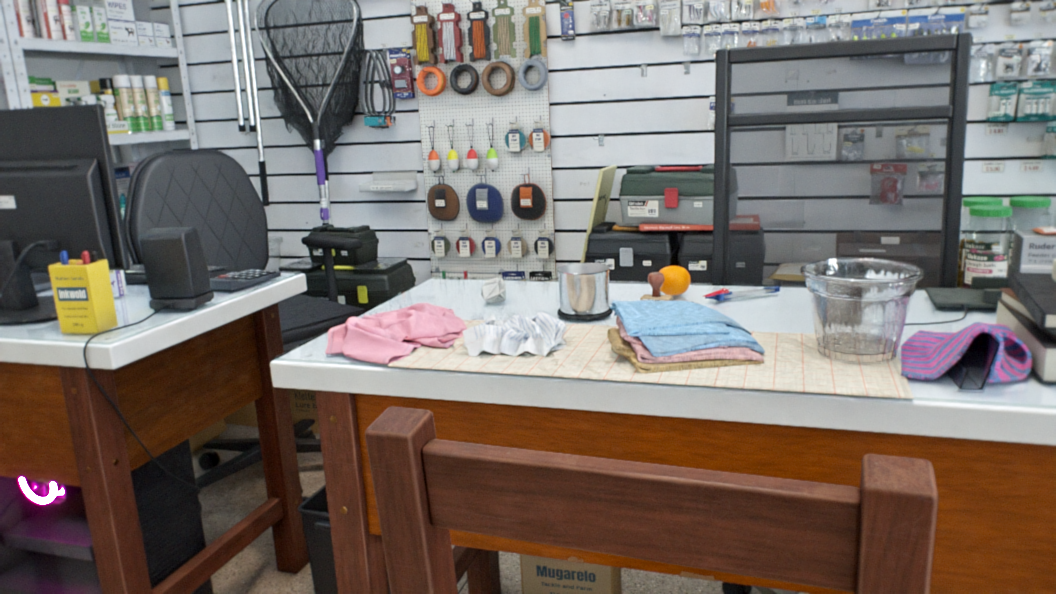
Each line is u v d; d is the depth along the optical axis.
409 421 0.531
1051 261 2.126
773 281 1.694
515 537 0.523
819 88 1.609
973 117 2.358
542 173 2.788
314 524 1.732
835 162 1.621
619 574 1.730
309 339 2.258
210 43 3.096
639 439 1.066
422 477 0.532
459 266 2.973
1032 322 1.036
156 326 1.447
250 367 1.838
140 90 2.941
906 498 0.413
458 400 1.119
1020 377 0.967
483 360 1.138
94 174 1.430
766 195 1.672
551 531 0.511
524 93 2.741
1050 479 0.919
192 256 1.522
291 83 2.974
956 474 0.950
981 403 0.918
